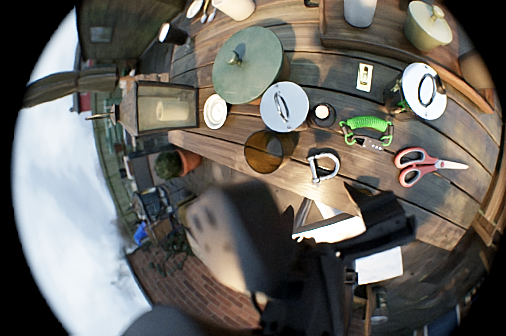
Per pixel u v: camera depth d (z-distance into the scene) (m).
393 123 0.156
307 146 0.256
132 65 2.244
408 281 0.636
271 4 0.166
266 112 0.194
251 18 0.202
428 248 0.513
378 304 0.663
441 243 0.113
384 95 0.143
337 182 0.244
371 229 0.062
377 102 0.166
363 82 0.158
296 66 0.211
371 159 0.197
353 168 0.220
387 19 0.072
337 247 0.080
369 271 0.328
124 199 4.006
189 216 0.062
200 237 0.058
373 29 0.101
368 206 0.070
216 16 0.235
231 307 1.014
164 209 2.197
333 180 0.248
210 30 0.264
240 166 0.362
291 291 0.058
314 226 0.431
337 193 0.250
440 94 0.054
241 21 0.215
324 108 0.135
